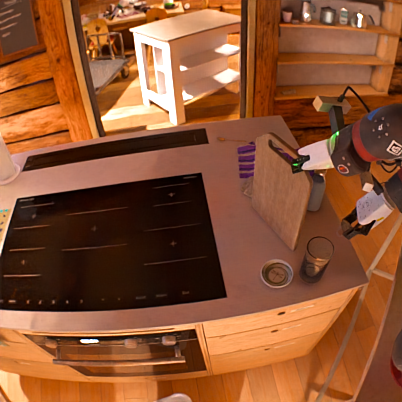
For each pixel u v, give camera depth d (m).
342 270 0.882
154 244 0.973
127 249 0.957
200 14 3.151
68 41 1.766
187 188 1.153
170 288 0.859
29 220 1.037
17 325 0.724
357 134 0.532
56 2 1.549
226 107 3.345
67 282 0.857
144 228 1.020
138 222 1.038
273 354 1.235
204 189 1.148
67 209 1.080
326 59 2.189
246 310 0.807
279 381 1.389
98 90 3.176
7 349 0.898
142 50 3.067
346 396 1.271
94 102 2.240
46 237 0.982
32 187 1.170
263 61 2.140
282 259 0.925
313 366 1.436
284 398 1.311
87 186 1.169
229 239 0.985
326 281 0.859
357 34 2.209
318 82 2.483
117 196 1.128
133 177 1.202
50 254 0.930
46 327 0.736
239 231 1.008
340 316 1.648
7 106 1.939
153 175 1.208
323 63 2.158
